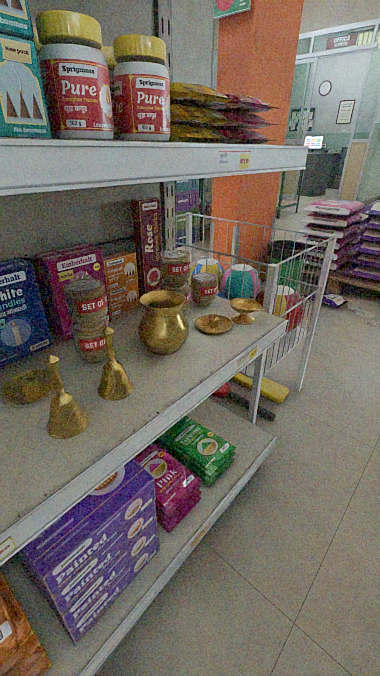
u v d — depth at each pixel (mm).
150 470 699
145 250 733
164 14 621
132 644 635
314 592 713
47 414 461
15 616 437
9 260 546
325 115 7916
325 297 2015
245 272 1043
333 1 4646
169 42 649
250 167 454
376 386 1335
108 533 472
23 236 572
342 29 4689
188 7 5340
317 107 7962
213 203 1906
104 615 548
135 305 769
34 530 348
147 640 641
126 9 573
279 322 712
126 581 573
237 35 1476
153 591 590
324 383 1348
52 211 595
